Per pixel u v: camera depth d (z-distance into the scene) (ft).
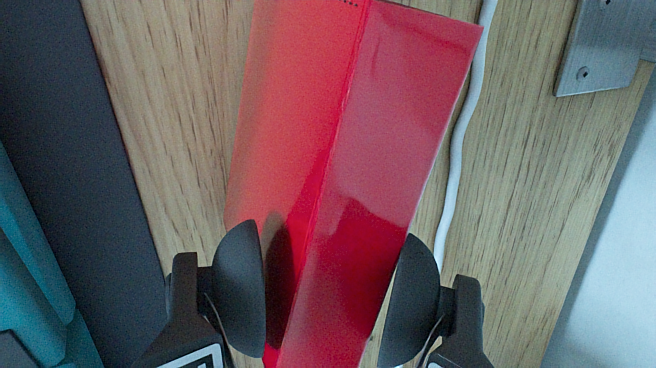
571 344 1.276
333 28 0.324
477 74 0.709
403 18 0.288
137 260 0.678
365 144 0.326
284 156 0.418
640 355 1.077
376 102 0.312
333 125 0.318
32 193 0.579
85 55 0.522
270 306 0.441
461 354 0.322
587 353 1.228
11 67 0.504
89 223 0.624
